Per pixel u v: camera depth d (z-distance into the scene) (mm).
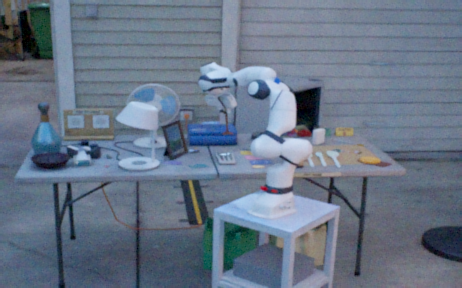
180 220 4191
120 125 5184
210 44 5035
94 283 3349
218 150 3482
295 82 4985
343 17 5325
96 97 5083
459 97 5716
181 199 4566
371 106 5641
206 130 3563
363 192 3353
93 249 3744
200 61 5083
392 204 4562
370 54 5469
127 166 3125
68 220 4153
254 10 5212
